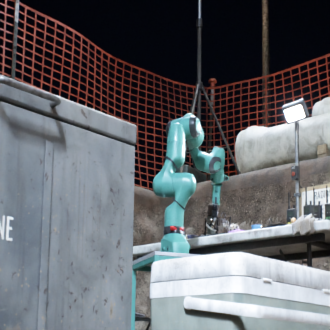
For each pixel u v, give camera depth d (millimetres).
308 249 3860
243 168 6050
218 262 1903
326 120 5534
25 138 1732
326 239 3910
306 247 4179
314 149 5602
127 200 1970
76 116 1858
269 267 1958
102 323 1854
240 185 5631
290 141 5724
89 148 1885
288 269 2028
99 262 1868
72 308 1785
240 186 5631
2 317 1630
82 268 1823
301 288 2064
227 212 5689
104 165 1919
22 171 1715
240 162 6042
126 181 1975
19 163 1711
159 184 4039
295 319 1916
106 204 1909
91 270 1845
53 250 1759
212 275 1909
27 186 1721
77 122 1859
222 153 4594
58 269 1765
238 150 6044
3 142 1683
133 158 2006
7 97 1701
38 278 1716
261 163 5945
